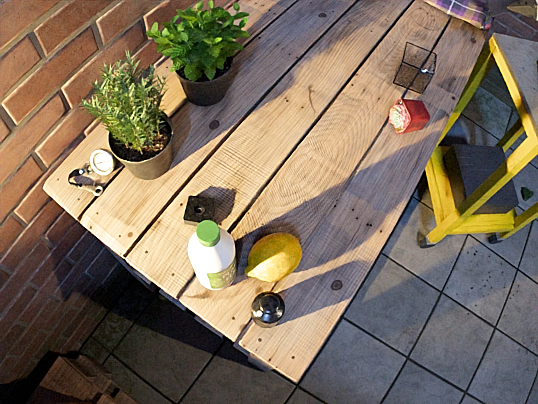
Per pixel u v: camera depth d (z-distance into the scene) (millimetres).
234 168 791
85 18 616
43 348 1109
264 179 786
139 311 1455
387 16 1019
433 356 1450
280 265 653
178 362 1390
